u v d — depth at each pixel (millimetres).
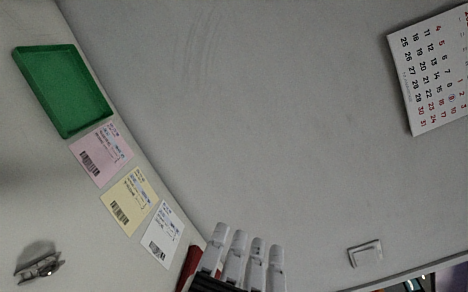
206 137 494
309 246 586
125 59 444
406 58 368
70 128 355
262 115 461
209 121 479
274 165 502
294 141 474
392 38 359
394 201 504
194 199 565
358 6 357
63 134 329
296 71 419
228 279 167
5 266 204
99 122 425
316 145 472
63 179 314
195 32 410
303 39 394
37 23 346
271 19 387
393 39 359
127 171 451
